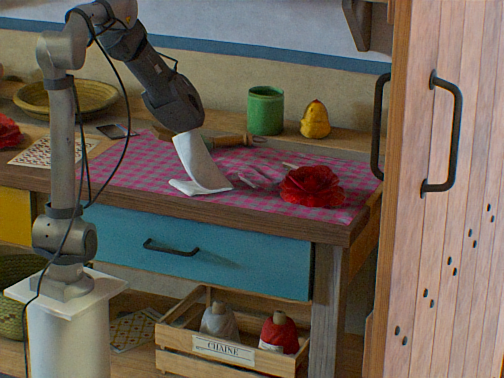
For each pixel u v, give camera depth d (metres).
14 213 2.525
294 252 2.297
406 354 1.899
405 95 1.614
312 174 2.342
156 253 2.420
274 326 2.651
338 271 2.293
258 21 2.805
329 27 2.743
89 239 2.052
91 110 2.766
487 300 2.480
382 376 1.788
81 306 2.047
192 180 2.447
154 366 2.761
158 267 2.431
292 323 2.668
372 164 1.810
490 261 2.425
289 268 2.314
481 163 2.157
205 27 2.863
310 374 2.403
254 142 2.684
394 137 1.643
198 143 2.341
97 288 2.116
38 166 2.503
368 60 2.737
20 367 2.734
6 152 2.585
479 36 1.961
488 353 2.625
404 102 1.618
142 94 2.278
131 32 2.168
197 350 2.631
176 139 2.365
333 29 2.741
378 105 1.772
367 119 2.790
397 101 1.622
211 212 2.314
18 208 2.516
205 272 2.392
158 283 3.187
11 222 2.537
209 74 2.904
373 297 2.835
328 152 2.633
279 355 2.536
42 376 2.122
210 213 2.316
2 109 2.877
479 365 2.549
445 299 2.090
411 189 1.730
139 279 3.206
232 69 2.876
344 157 2.605
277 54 2.817
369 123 2.792
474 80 1.983
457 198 2.025
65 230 2.045
